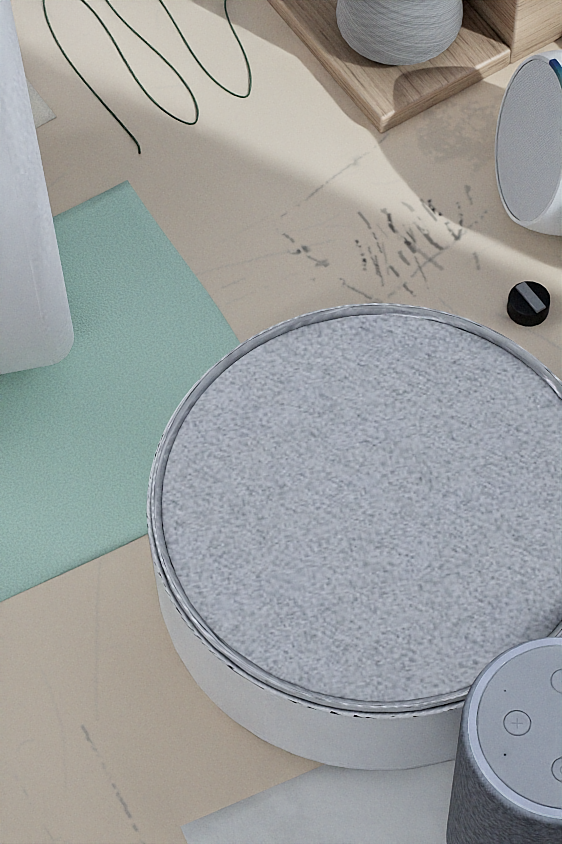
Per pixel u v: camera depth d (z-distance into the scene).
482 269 1.185
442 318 1.076
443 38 1.219
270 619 0.996
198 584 1.007
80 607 1.088
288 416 1.050
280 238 1.198
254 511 1.024
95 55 1.266
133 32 1.274
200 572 1.010
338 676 0.982
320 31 1.252
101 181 1.220
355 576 1.006
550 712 0.893
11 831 1.029
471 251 1.191
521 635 0.990
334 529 1.018
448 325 1.075
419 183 1.215
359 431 1.045
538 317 1.160
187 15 1.280
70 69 1.261
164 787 1.039
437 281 1.182
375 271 1.186
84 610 1.087
